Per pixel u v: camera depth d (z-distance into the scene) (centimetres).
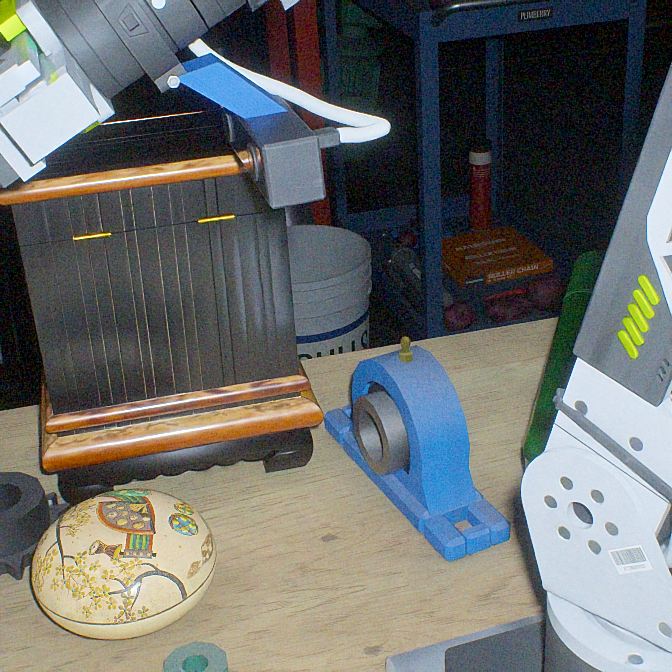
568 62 491.3
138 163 64.5
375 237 305.3
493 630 59.5
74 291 66.3
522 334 89.8
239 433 71.8
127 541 60.6
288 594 64.5
